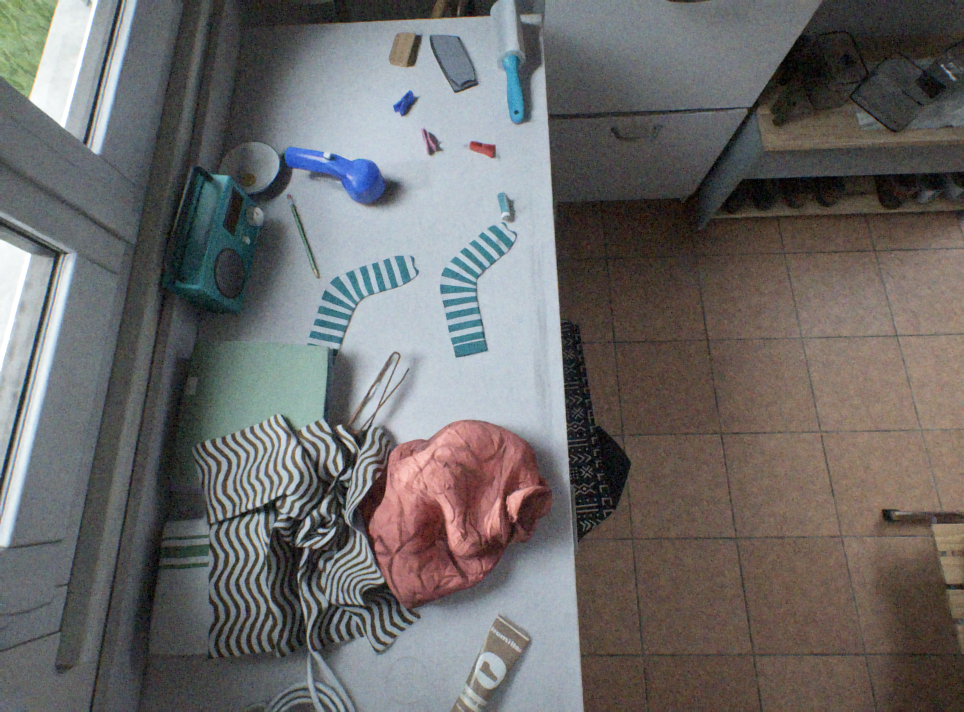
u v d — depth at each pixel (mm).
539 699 601
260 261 779
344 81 870
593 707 1351
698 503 1485
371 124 843
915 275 1658
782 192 1585
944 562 1300
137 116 639
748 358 1601
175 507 680
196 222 676
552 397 702
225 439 655
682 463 1519
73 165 526
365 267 765
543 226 777
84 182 539
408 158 821
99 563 550
